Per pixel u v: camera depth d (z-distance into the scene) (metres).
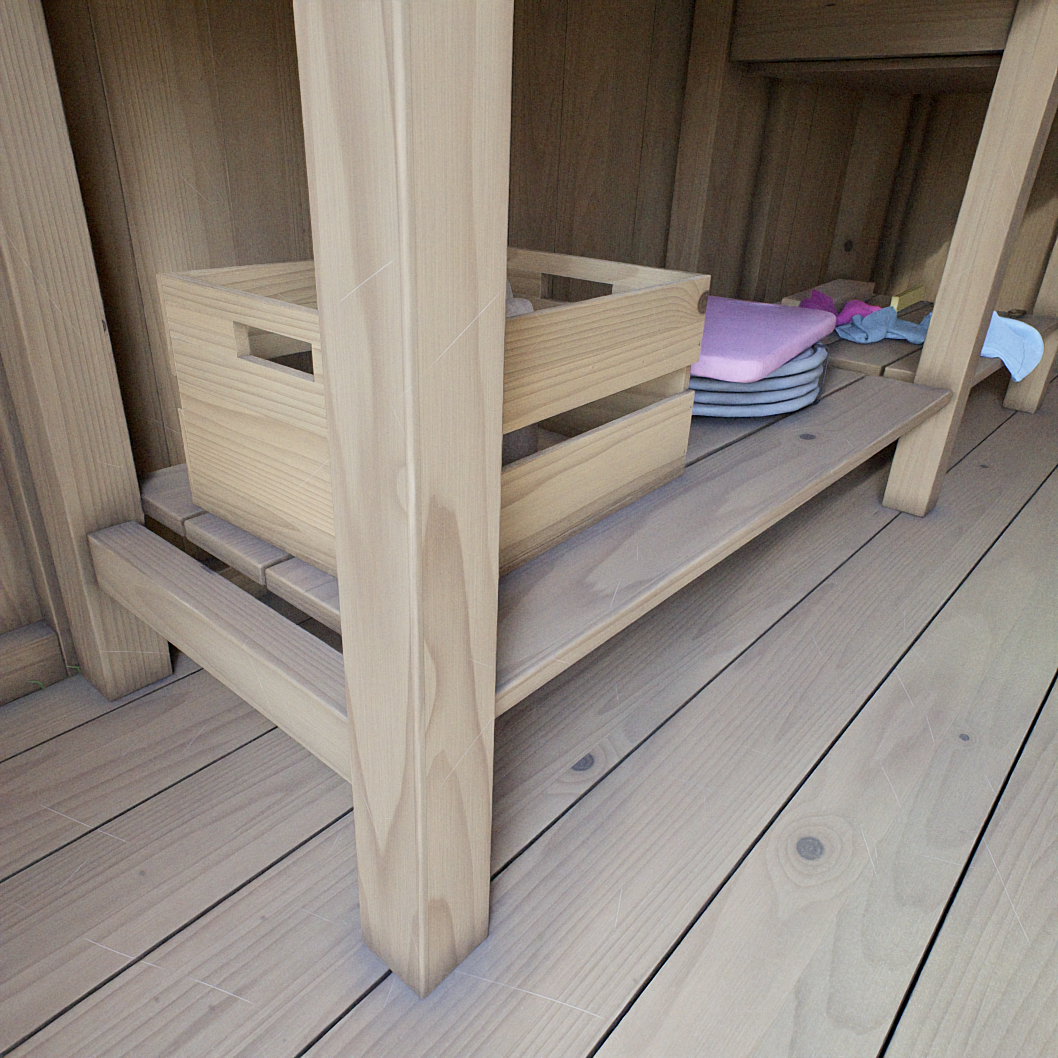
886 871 0.704
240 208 0.921
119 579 0.764
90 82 0.776
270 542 0.731
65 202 0.686
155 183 0.844
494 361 0.425
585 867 0.693
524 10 1.147
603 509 0.799
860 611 1.090
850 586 1.151
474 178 0.376
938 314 1.260
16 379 0.739
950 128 2.333
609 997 0.592
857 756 0.833
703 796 0.773
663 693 0.913
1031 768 0.829
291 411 0.644
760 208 1.808
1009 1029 0.587
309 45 0.358
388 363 0.389
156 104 0.823
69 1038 0.557
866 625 1.059
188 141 0.856
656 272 0.851
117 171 0.815
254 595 1.055
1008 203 1.161
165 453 0.944
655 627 1.035
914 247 2.480
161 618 0.724
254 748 0.809
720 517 0.821
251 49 0.878
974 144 2.308
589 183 1.367
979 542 1.296
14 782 0.760
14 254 0.670
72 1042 0.554
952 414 1.291
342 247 0.385
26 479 0.801
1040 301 1.854
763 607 1.090
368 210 0.365
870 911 0.668
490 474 0.453
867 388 1.275
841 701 0.913
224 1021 0.568
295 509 0.687
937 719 0.892
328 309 0.407
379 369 0.395
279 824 0.723
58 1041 0.555
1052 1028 0.590
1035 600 1.137
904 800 0.781
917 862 0.715
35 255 0.681
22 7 0.627
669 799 0.768
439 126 0.351
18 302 0.683
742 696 0.914
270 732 0.831
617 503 0.819
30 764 0.781
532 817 0.741
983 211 1.183
